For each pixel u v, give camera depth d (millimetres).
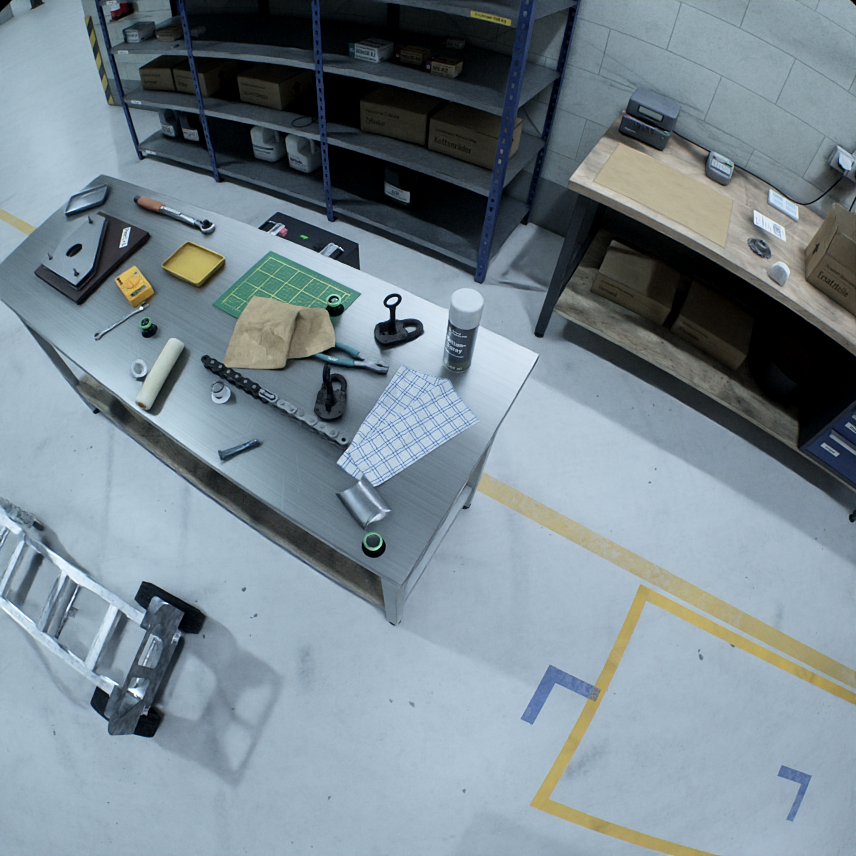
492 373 1152
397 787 1477
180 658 1619
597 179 1587
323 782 1466
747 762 1504
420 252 2569
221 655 1642
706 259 2298
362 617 1751
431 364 1153
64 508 1829
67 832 1203
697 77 1592
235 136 2895
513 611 1789
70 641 1583
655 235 2370
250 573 1791
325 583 1797
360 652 1693
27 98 3905
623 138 1764
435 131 2037
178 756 1447
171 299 1210
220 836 1323
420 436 1069
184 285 1234
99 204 1402
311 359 1142
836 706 1585
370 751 1532
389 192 2534
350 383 1119
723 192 1665
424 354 1165
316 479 1014
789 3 1077
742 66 1431
